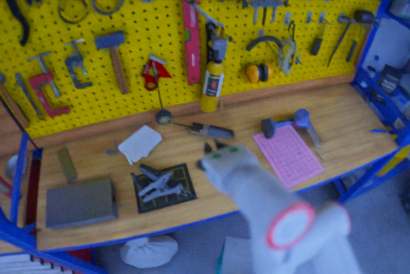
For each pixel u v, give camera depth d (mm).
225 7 808
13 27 626
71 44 751
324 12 905
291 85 1264
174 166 1033
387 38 1250
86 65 836
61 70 814
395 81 1111
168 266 1562
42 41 698
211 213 904
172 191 901
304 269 835
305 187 963
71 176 996
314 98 1287
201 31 864
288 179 980
